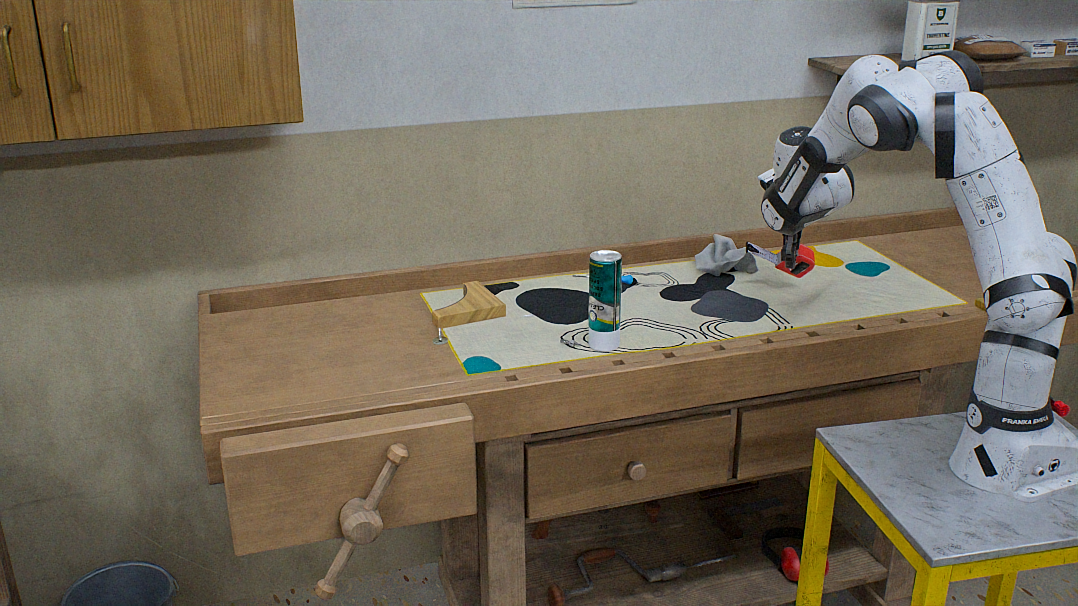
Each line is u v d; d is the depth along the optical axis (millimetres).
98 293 2251
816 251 2506
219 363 1947
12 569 2351
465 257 2486
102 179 2166
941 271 2381
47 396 2300
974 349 2166
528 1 2300
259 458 1660
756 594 2400
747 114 2576
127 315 2288
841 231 2733
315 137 2271
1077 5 2759
